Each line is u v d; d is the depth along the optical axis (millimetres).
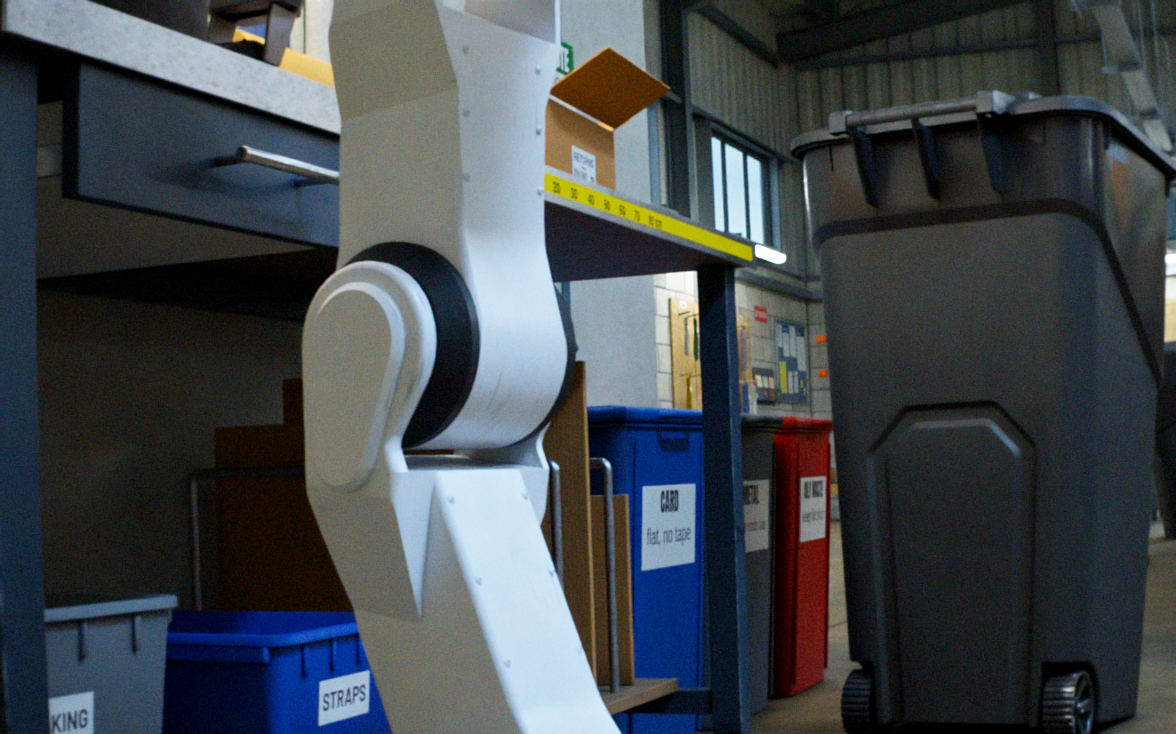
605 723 1212
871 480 3260
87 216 1471
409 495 1170
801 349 17130
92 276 2326
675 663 3247
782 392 16416
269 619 2175
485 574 1185
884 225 3266
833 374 3328
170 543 2592
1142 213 3308
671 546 3229
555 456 2576
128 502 2502
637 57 4606
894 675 3212
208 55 1419
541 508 1302
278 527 2510
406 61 1201
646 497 3121
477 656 1165
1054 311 3073
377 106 1228
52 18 1229
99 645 1637
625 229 2359
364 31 1208
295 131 1564
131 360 2530
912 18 17240
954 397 3172
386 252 1197
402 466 1165
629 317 4440
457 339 1162
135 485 2521
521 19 1310
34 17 1210
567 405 2572
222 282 2622
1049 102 3062
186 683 1876
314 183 1553
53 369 2361
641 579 3100
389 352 1151
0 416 1204
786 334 16658
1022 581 3084
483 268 1195
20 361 1228
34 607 1224
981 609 3114
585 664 1232
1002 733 3265
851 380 3291
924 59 17294
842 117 3187
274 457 2518
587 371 4162
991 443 3125
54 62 1301
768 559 3812
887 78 17443
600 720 1210
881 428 3250
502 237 1224
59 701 1577
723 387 2776
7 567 1199
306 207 1576
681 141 14416
